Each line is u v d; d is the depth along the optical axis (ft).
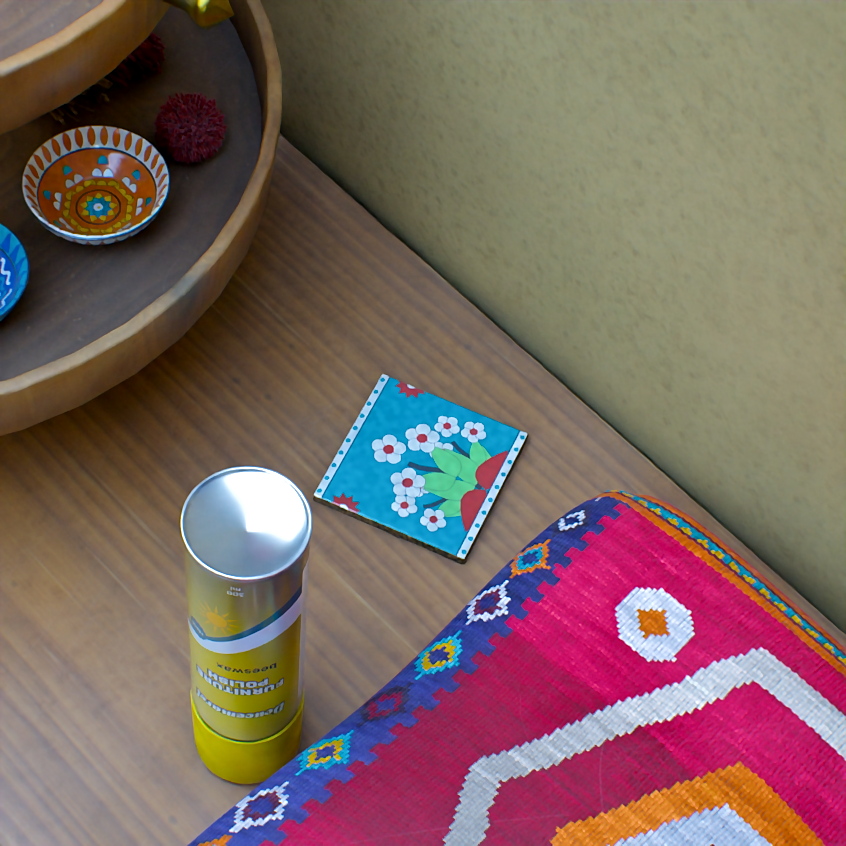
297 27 4.032
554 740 3.123
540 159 3.646
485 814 3.025
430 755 3.108
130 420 3.868
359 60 3.925
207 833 3.138
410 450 3.846
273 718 3.287
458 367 3.985
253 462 3.835
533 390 3.967
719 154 3.256
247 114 3.740
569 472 3.869
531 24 3.441
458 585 3.719
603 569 3.355
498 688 3.200
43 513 3.745
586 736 3.120
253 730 3.298
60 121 3.690
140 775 3.477
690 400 3.715
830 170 3.077
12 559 3.688
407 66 3.807
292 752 3.462
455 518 3.771
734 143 3.212
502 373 3.984
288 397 3.921
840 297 3.227
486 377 3.976
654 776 3.085
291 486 2.984
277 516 2.971
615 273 3.669
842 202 3.097
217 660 3.119
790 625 3.320
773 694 3.196
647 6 3.186
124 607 3.650
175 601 3.663
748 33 3.045
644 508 3.495
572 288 3.805
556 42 3.416
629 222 3.547
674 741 3.126
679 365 3.678
